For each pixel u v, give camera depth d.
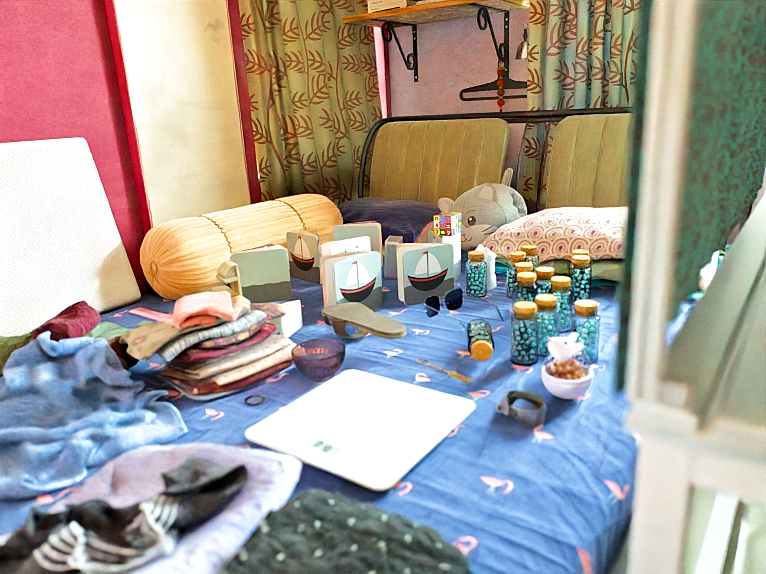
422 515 0.767
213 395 1.102
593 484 0.809
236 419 1.036
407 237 2.012
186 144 1.918
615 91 2.144
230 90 2.032
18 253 1.485
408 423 0.944
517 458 0.878
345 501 0.700
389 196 2.512
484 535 0.725
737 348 0.524
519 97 2.456
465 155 2.297
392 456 0.858
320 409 1.004
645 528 0.451
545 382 1.035
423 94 2.751
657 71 0.356
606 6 2.147
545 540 0.711
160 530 0.622
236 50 2.085
